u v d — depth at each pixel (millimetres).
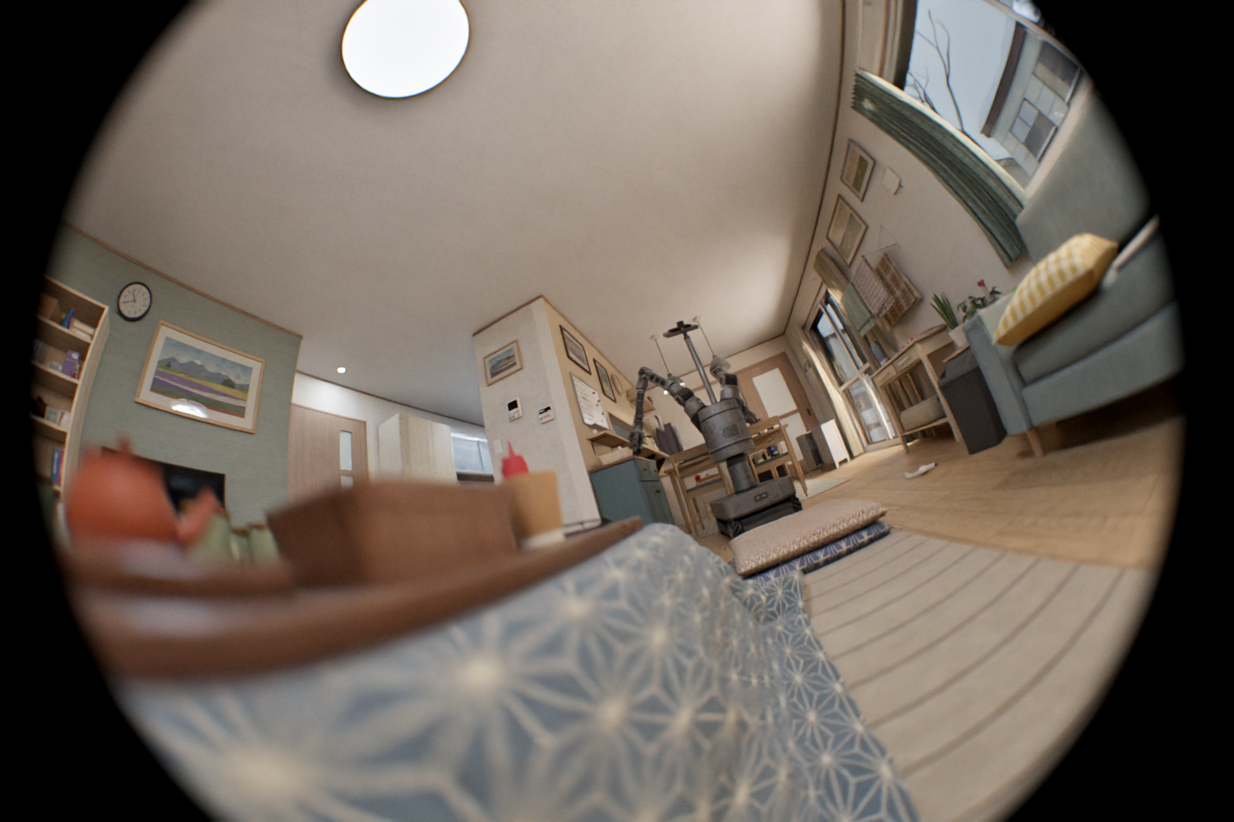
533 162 1631
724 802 109
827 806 99
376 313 2277
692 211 2334
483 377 2833
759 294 3829
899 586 495
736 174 2034
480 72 1021
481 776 61
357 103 883
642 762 108
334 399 2781
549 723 102
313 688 57
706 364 5620
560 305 3043
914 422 1801
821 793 118
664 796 90
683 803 90
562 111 1366
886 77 878
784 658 428
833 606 589
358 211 1446
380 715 63
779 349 5248
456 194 1654
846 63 1043
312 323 2025
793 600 612
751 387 5242
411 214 1647
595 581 266
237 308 1455
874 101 1014
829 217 2416
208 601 54
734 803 109
